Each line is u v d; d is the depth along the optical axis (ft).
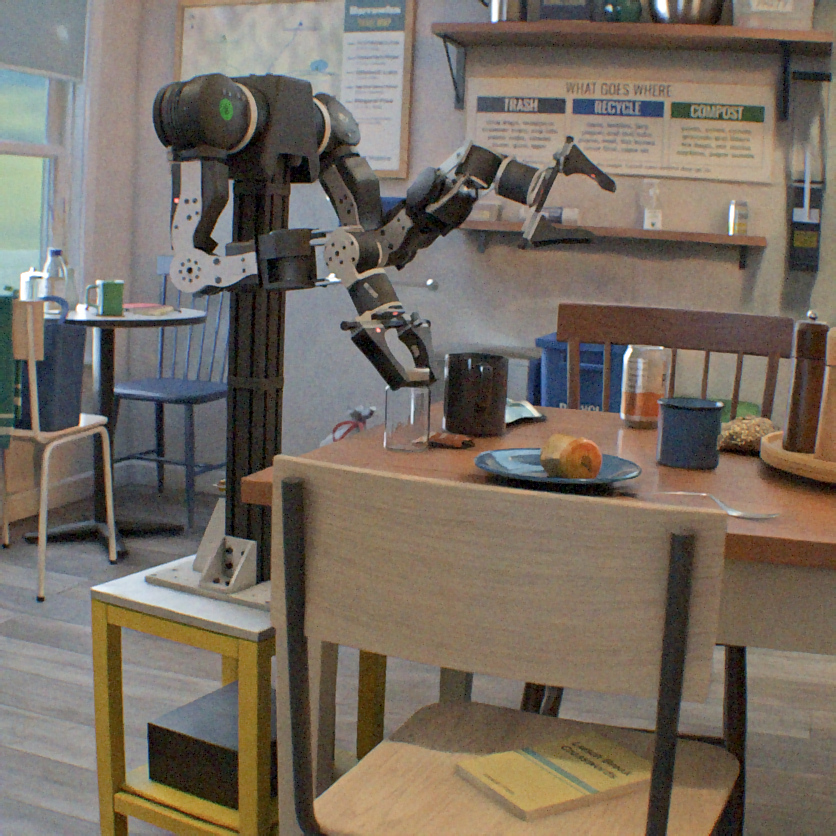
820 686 9.097
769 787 7.288
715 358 13.017
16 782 6.903
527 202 5.473
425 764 4.230
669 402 5.113
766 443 4.877
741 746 6.003
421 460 4.881
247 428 5.875
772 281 12.708
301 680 3.554
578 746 4.331
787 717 8.463
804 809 6.961
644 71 12.857
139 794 5.933
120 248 14.927
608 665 3.136
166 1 14.609
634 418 5.960
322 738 4.595
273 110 5.518
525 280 13.600
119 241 14.887
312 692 4.525
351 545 3.403
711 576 3.031
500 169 5.509
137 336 15.314
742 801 6.001
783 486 4.630
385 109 13.806
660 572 3.065
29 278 12.145
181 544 12.686
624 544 3.084
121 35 14.356
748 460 5.181
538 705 6.280
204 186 5.233
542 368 11.894
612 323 7.217
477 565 3.232
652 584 3.074
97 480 12.562
